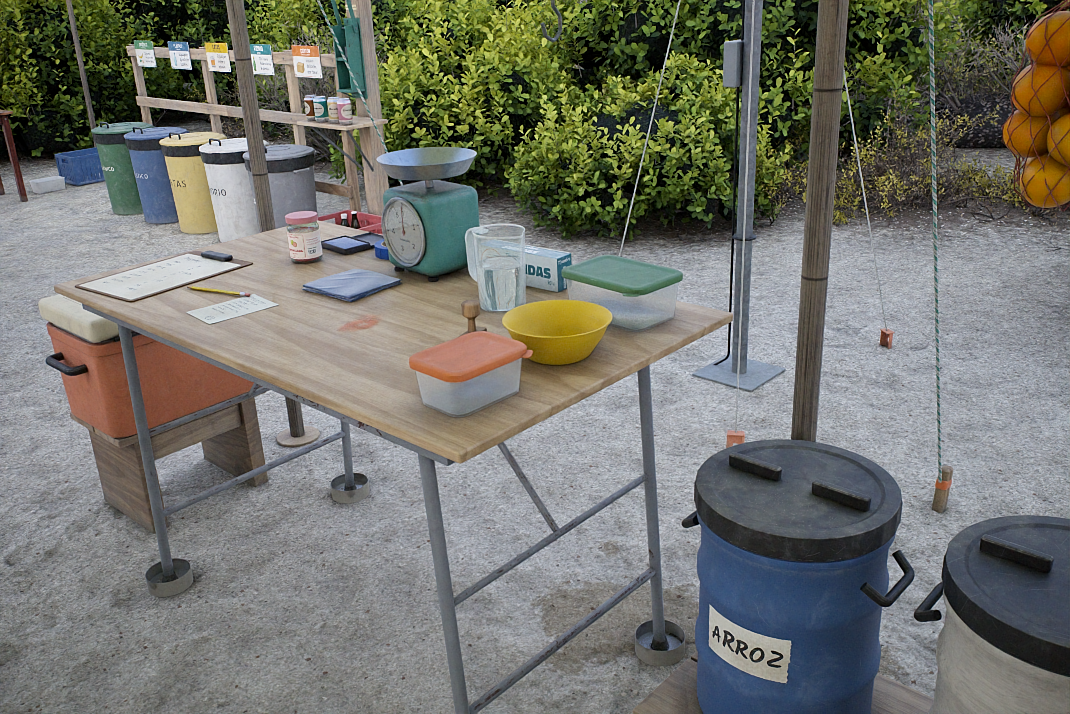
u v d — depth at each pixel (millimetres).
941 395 3231
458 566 2425
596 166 5135
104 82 8507
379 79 6560
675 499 2681
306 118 4820
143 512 2626
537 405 1443
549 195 5439
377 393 1509
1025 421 3030
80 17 8312
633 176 5075
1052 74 1227
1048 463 2779
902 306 4052
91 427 2589
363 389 1526
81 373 2445
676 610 2224
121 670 2111
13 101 7930
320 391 1525
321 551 2514
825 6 1523
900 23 6749
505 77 5936
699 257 4840
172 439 2619
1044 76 1230
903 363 3494
